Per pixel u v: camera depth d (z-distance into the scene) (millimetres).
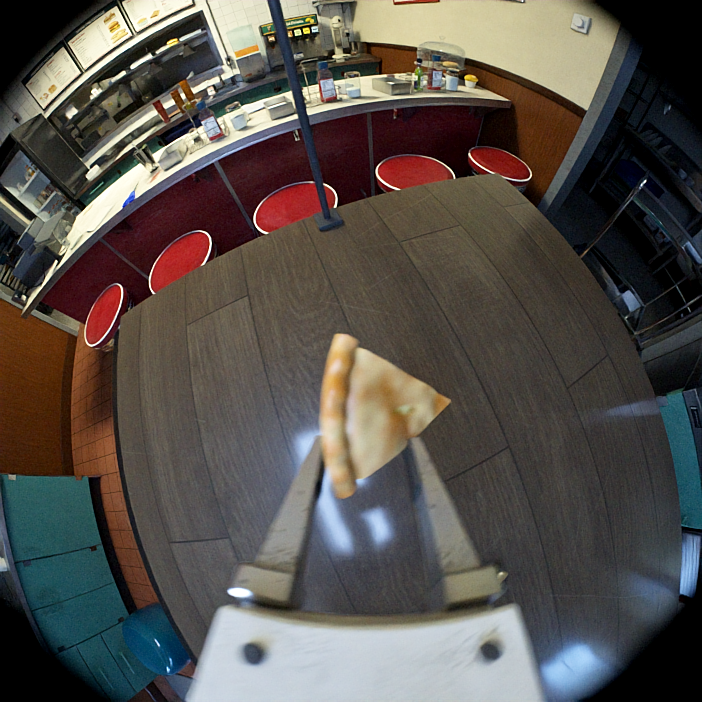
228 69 1369
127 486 383
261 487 367
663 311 1066
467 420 366
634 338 666
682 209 738
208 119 652
